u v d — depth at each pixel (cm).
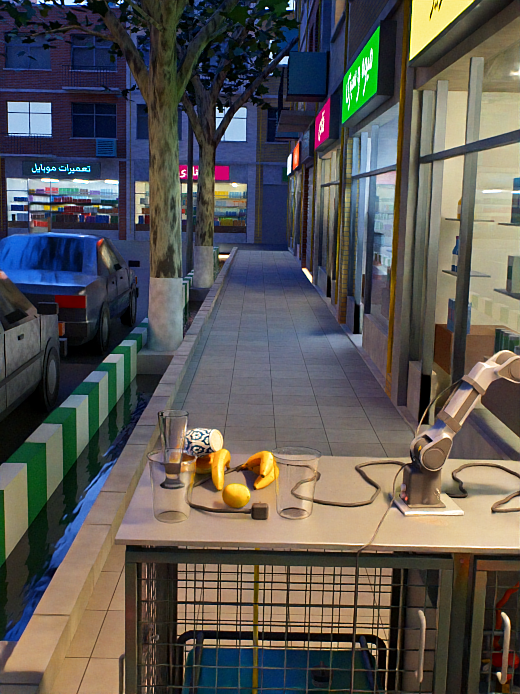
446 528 193.8
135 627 186.9
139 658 191.1
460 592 188.5
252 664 233.0
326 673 223.1
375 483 221.2
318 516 199.4
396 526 194.3
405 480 206.7
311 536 187.3
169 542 183.6
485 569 184.7
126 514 197.7
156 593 229.7
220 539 184.4
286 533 188.6
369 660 231.6
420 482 204.1
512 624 254.3
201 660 234.4
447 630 187.0
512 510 202.0
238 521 195.0
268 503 207.2
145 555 184.3
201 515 198.2
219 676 226.7
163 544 183.7
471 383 201.8
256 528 191.1
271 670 230.2
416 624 233.9
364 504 207.0
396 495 212.2
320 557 184.3
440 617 186.5
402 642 252.2
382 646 244.7
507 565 184.5
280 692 220.0
